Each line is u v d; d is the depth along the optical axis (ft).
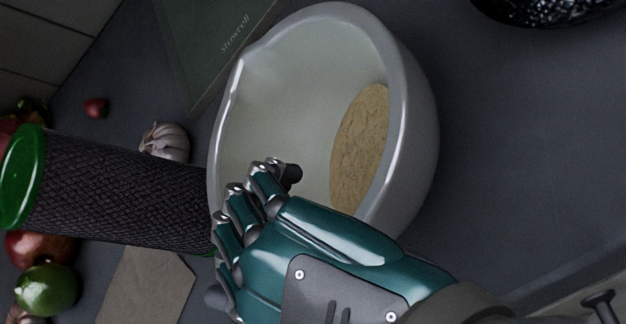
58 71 2.542
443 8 1.188
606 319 1.202
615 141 0.897
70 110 2.495
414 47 1.221
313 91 1.238
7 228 1.217
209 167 1.216
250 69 1.233
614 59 0.925
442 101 1.141
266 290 0.639
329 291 0.587
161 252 1.729
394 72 0.911
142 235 1.370
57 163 1.213
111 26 2.375
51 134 1.249
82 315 2.018
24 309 1.942
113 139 2.140
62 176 1.213
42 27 2.339
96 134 2.255
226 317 1.467
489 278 0.995
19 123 2.526
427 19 1.212
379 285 0.574
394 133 0.885
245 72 1.233
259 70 1.230
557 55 0.994
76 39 2.427
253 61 1.220
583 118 0.940
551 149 0.966
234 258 0.688
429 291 0.561
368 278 0.581
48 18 2.312
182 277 1.626
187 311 1.590
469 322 0.515
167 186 1.377
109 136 2.169
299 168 0.779
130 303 1.796
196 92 1.721
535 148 0.986
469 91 1.102
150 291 1.727
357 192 1.062
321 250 0.608
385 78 1.111
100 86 2.325
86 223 1.276
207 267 1.568
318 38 1.144
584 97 0.946
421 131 0.914
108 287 1.930
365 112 1.090
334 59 1.177
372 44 1.053
